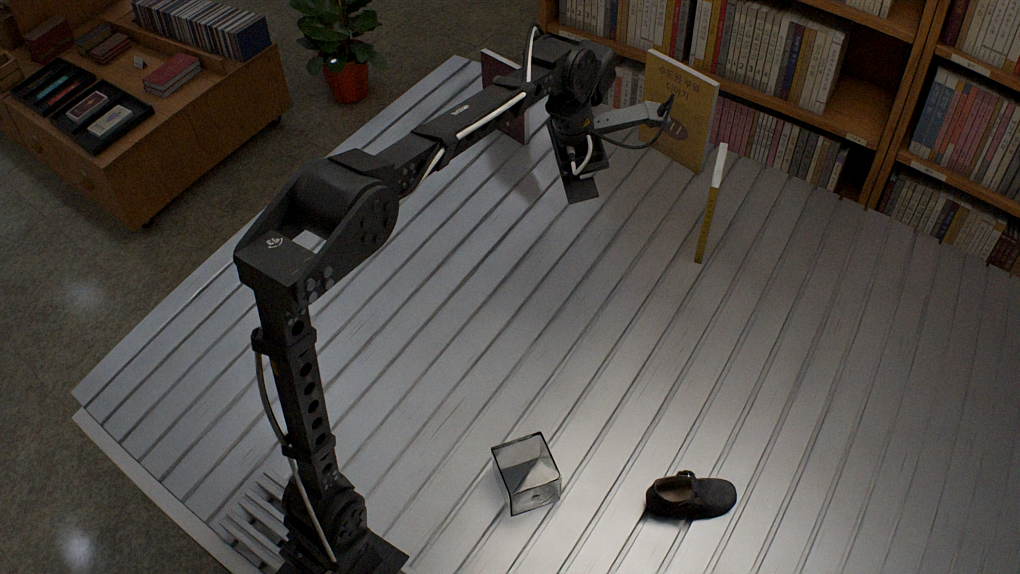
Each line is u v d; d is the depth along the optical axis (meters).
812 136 1.612
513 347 1.205
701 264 1.323
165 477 1.045
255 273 0.573
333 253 0.580
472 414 1.121
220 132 2.464
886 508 0.991
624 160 1.518
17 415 1.878
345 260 0.598
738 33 1.547
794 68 1.522
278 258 0.579
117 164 2.110
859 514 1.000
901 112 1.475
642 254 1.356
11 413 1.881
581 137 0.987
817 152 1.634
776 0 1.513
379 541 0.944
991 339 1.193
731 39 1.569
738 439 1.083
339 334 1.239
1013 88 1.206
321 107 2.856
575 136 0.983
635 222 1.395
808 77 1.516
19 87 2.429
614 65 0.970
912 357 1.189
